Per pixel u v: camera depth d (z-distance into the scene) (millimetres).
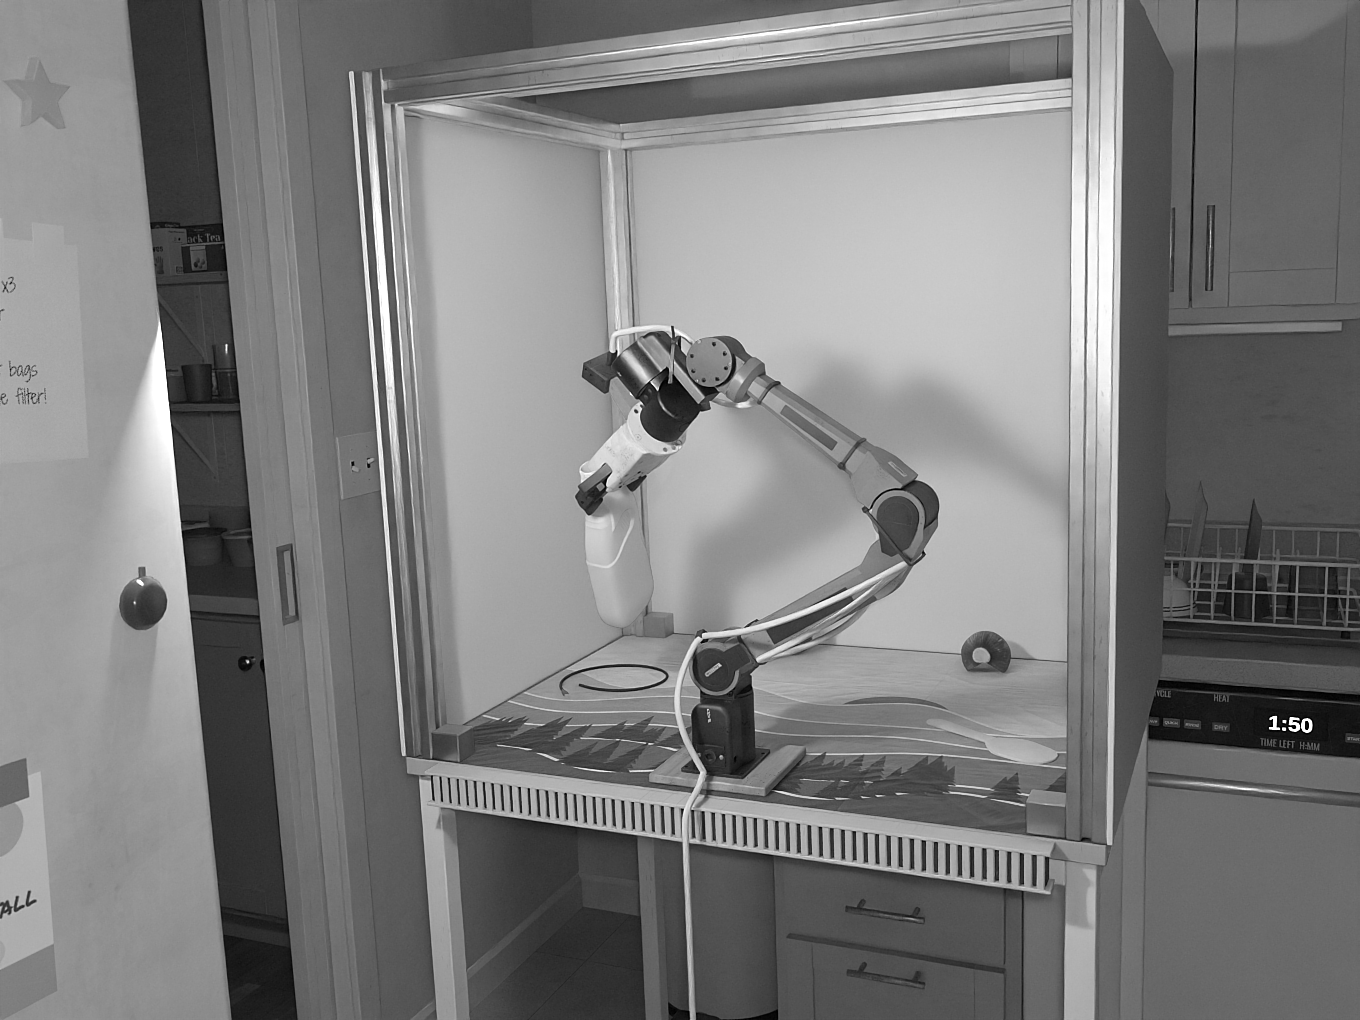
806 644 1498
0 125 815
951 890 2220
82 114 871
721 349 1459
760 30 1326
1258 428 2474
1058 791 1463
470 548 1787
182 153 3380
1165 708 2011
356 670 2420
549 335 1966
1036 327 1901
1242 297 2153
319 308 2271
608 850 3211
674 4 2794
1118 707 1327
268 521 2253
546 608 1982
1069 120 1838
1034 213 1877
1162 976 2083
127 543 916
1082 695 1305
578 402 2055
